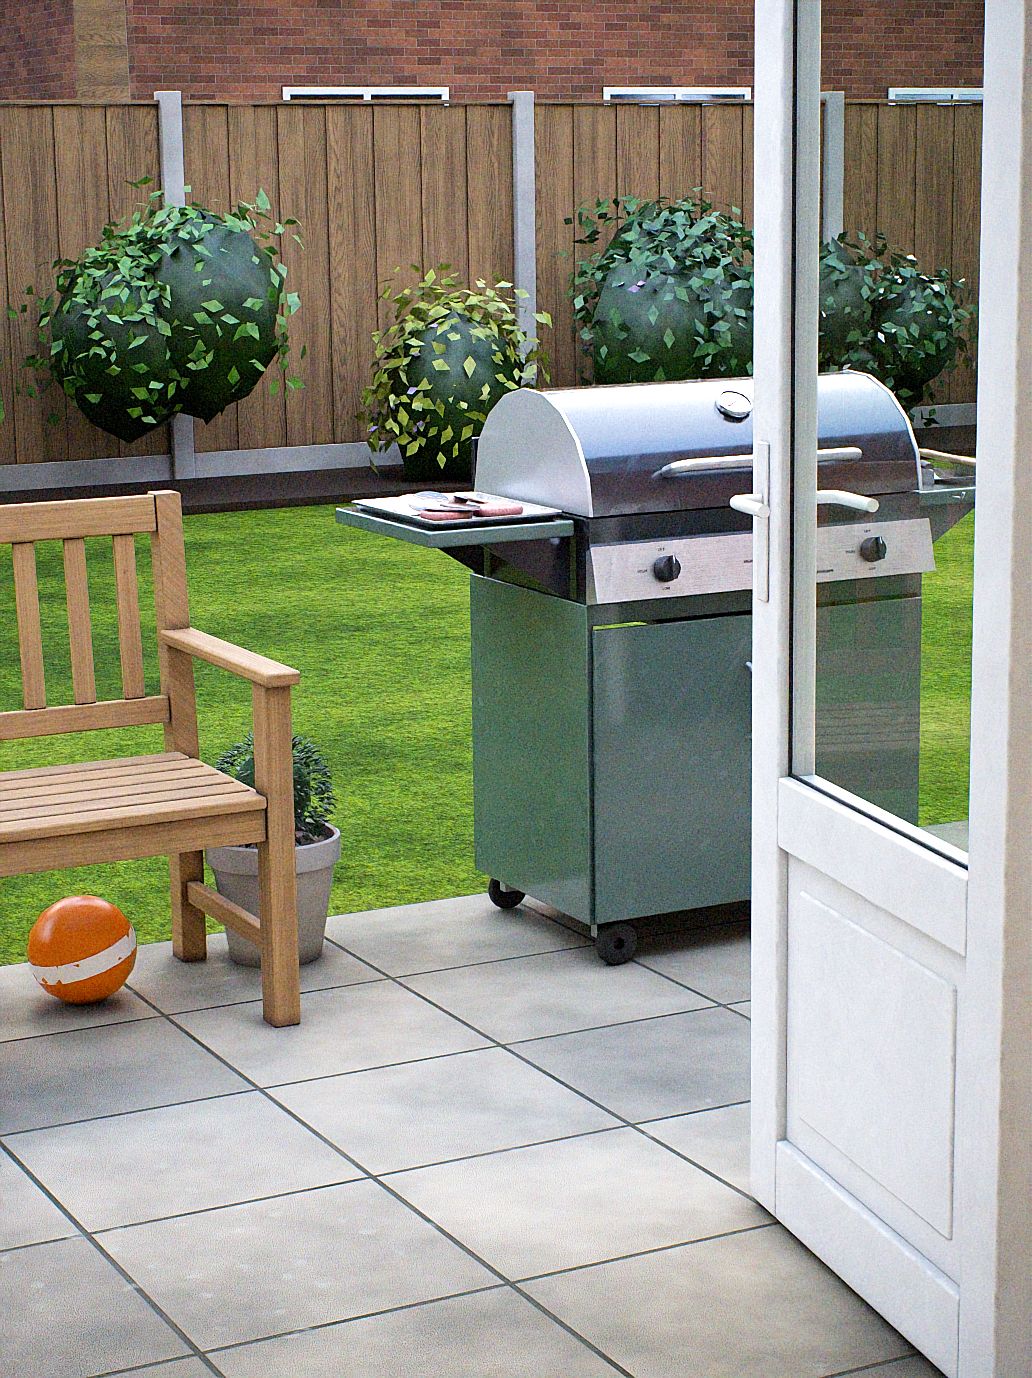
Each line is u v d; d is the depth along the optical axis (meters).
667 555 4.947
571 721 5.011
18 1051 4.636
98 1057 4.599
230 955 5.157
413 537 4.835
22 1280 3.678
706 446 5.017
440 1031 4.713
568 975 5.028
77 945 4.790
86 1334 3.504
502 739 5.275
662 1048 4.606
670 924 5.356
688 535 4.992
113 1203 3.948
